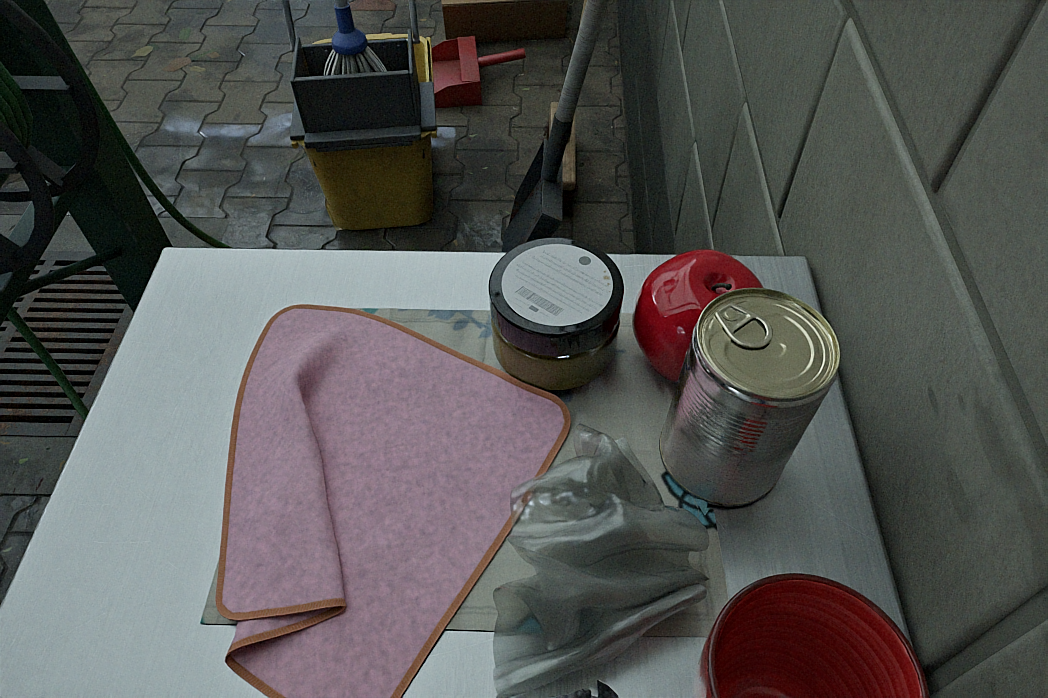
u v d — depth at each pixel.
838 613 0.336
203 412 0.500
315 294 0.562
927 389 0.408
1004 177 0.342
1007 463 0.336
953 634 0.379
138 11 2.474
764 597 0.336
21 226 1.148
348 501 0.457
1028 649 0.322
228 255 0.587
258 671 0.399
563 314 0.463
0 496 1.423
